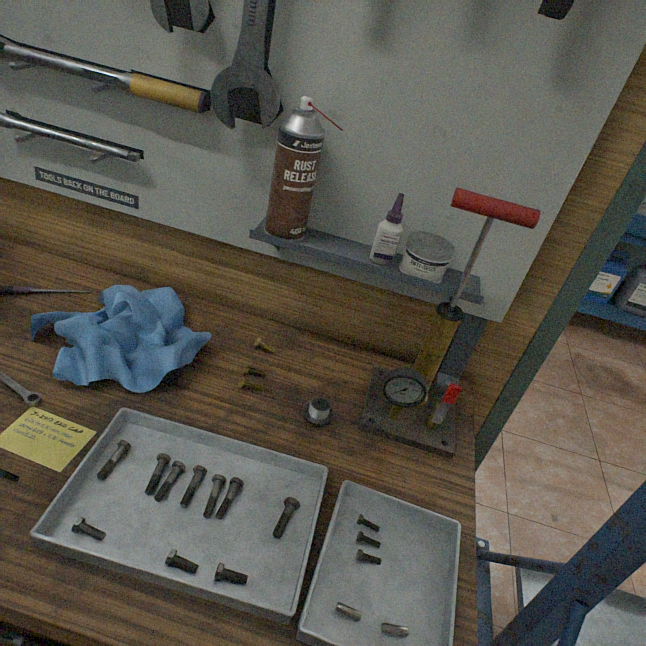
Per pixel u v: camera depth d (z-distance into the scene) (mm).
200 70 758
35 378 782
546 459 2022
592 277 823
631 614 1428
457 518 725
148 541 614
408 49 680
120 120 832
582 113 674
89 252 1040
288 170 732
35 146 895
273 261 950
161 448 721
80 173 904
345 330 998
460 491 764
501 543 1683
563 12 585
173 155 844
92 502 640
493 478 1895
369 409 844
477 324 893
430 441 813
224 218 887
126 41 760
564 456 2054
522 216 660
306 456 761
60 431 715
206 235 914
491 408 1022
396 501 695
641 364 2698
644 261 3024
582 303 2709
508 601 1530
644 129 695
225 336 943
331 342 987
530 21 633
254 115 776
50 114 855
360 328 987
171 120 811
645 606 1453
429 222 805
